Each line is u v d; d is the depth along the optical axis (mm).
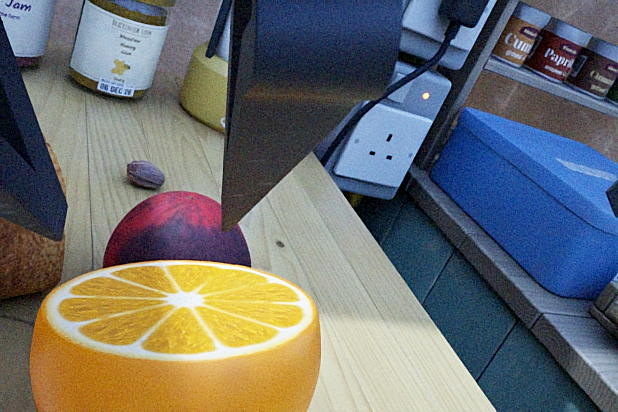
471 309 575
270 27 75
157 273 234
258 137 103
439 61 590
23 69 498
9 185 113
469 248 574
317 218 473
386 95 566
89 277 223
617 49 724
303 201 491
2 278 248
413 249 667
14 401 227
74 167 394
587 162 671
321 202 503
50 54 551
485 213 602
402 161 628
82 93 503
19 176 117
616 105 792
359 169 614
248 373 172
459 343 581
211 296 215
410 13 540
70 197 361
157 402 164
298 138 105
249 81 81
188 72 557
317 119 99
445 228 609
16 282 257
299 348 188
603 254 516
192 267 245
